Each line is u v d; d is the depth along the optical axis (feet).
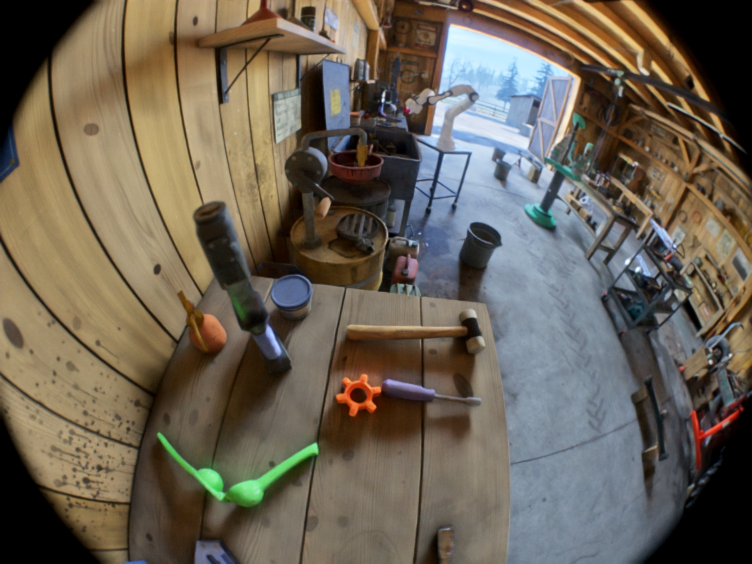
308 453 1.066
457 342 1.711
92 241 0.648
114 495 0.406
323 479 1.013
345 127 5.240
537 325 5.316
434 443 1.203
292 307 1.571
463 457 1.134
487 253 6.134
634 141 10.543
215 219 0.644
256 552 0.599
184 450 0.938
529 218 9.344
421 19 10.342
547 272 6.841
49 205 0.322
